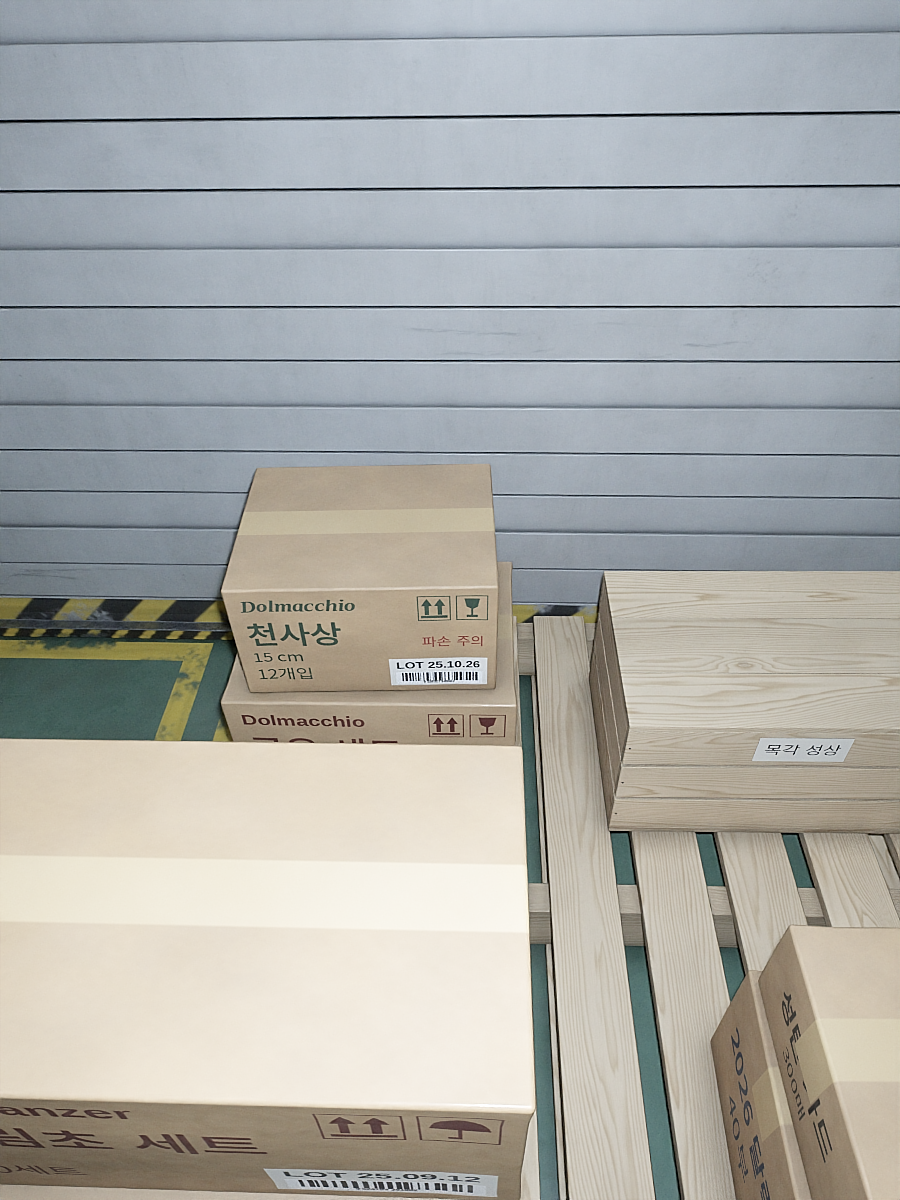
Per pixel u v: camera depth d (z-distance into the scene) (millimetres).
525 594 1631
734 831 1225
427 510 1100
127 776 648
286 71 1062
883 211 1150
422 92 1072
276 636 1049
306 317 1277
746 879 1173
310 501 1119
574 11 1016
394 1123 506
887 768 1111
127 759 660
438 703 1107
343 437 1411
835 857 1195
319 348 1312
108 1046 506
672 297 1233
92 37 1054
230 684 1137
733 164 1116
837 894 1155
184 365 1342
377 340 1299
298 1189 630
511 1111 479
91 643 1726
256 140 1119
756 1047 842
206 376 1354
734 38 1019
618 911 1143
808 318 1247
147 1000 525
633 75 1050
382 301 1255
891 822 1199
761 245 1187
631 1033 1029
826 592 1233
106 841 608
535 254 1198
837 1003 726
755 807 1180
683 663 1136
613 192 1146
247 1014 518
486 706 1104
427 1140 529
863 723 1057
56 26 1047
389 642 1056
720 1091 967
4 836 612
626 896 1177
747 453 1402
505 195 1155
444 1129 511
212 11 1030
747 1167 858
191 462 1459
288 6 1023
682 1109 968
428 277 1227
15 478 1498
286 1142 538
